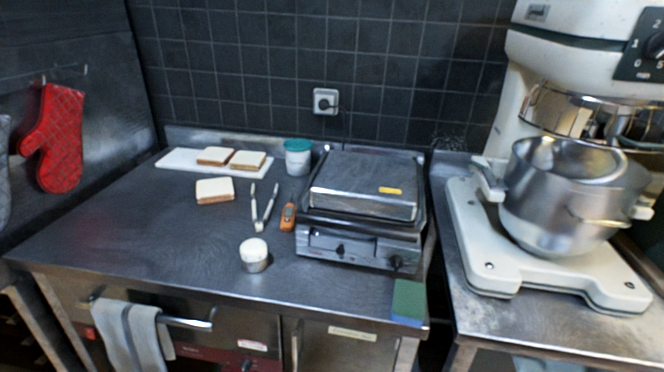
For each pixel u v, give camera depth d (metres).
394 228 0.649
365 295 0.728
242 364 0.877
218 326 0.830
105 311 0.764
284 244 0.863
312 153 1.269
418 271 0.798
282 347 0.853
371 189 0.759
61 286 0.858
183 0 1.095
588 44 0.510
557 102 0.788
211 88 1.232
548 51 0.601
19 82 0.808
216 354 0.903
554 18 0.594
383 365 0.802
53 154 0.883
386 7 1.007
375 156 0.915
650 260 0.838
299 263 0.805
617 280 0.702
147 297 0.819
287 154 1.154
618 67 0.496
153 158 1.260
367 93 1.145
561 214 0.641
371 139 1.226
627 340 0.657
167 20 1.136
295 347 0.755
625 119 0.626
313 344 0.808
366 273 0.786
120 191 1.050
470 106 1.110
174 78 1.237
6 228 0.822
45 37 0.859
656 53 0.463
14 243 0.845
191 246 0.842
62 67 0.910
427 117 1.152
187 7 1.104
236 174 1.161
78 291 0.857
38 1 0.832
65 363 1.042
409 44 1.047
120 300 0.845
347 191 0.747
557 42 0.574
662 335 0.670
